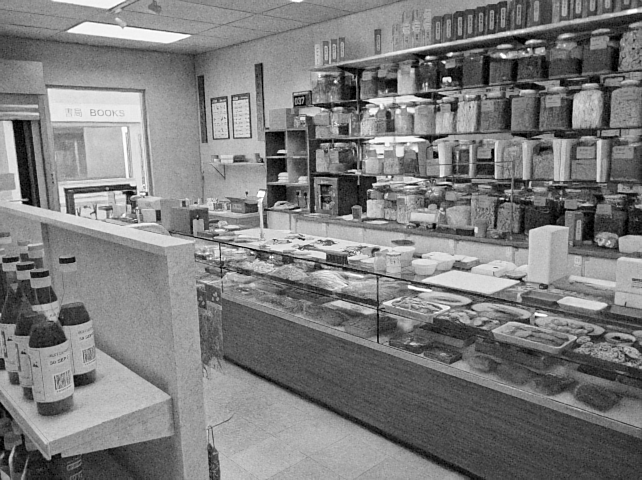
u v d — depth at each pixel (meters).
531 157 4.041
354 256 3.257
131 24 5.648
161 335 1.169
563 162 3.808
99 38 6.317
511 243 3.923
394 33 4.675
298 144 6.133
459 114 4.404
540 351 2.627
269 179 6.367
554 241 2.543
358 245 3.659
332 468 2.778
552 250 2.538
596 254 3.502
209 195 7.859
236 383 3.801
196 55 7.599
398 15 5.029
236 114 7.089
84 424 1.025
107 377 1.233
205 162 7.363
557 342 2.287
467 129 4.372
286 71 6.269
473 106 4.321
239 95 6.966
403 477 2.688
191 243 1.094
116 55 6.917
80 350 1.166
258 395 3.610
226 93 7.199
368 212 5.325
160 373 1.199
